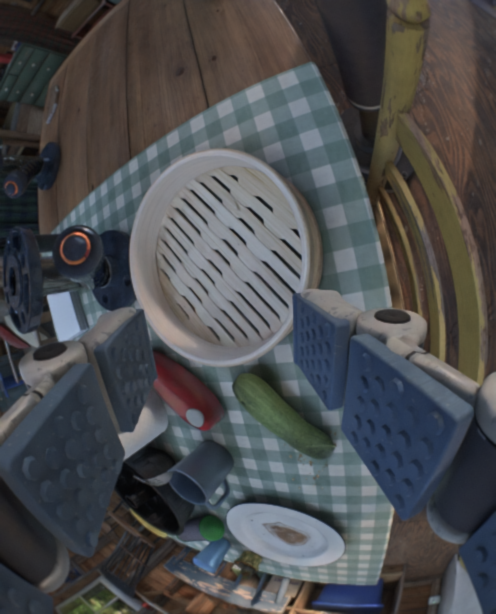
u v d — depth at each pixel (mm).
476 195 691
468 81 564
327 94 254
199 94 332
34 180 1211
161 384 388
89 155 475
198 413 356
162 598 1174
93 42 459
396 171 262
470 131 638
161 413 450
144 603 1010
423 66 648
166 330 348
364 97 433
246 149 313
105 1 933
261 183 294
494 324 720
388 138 206
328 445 294
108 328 54
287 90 274
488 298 726
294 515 348
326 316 55
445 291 814
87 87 472
